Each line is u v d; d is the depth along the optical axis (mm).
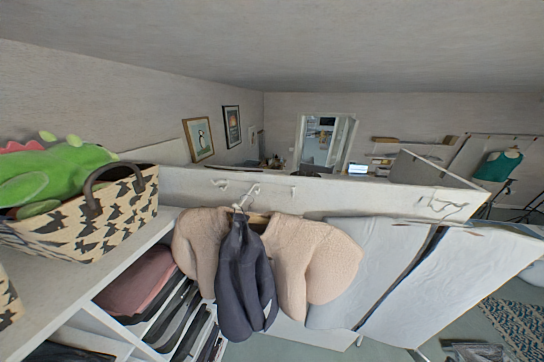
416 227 532
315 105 3161
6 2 328
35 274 430
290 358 1433
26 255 482
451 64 806
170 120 1189
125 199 492
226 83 1740
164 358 740
